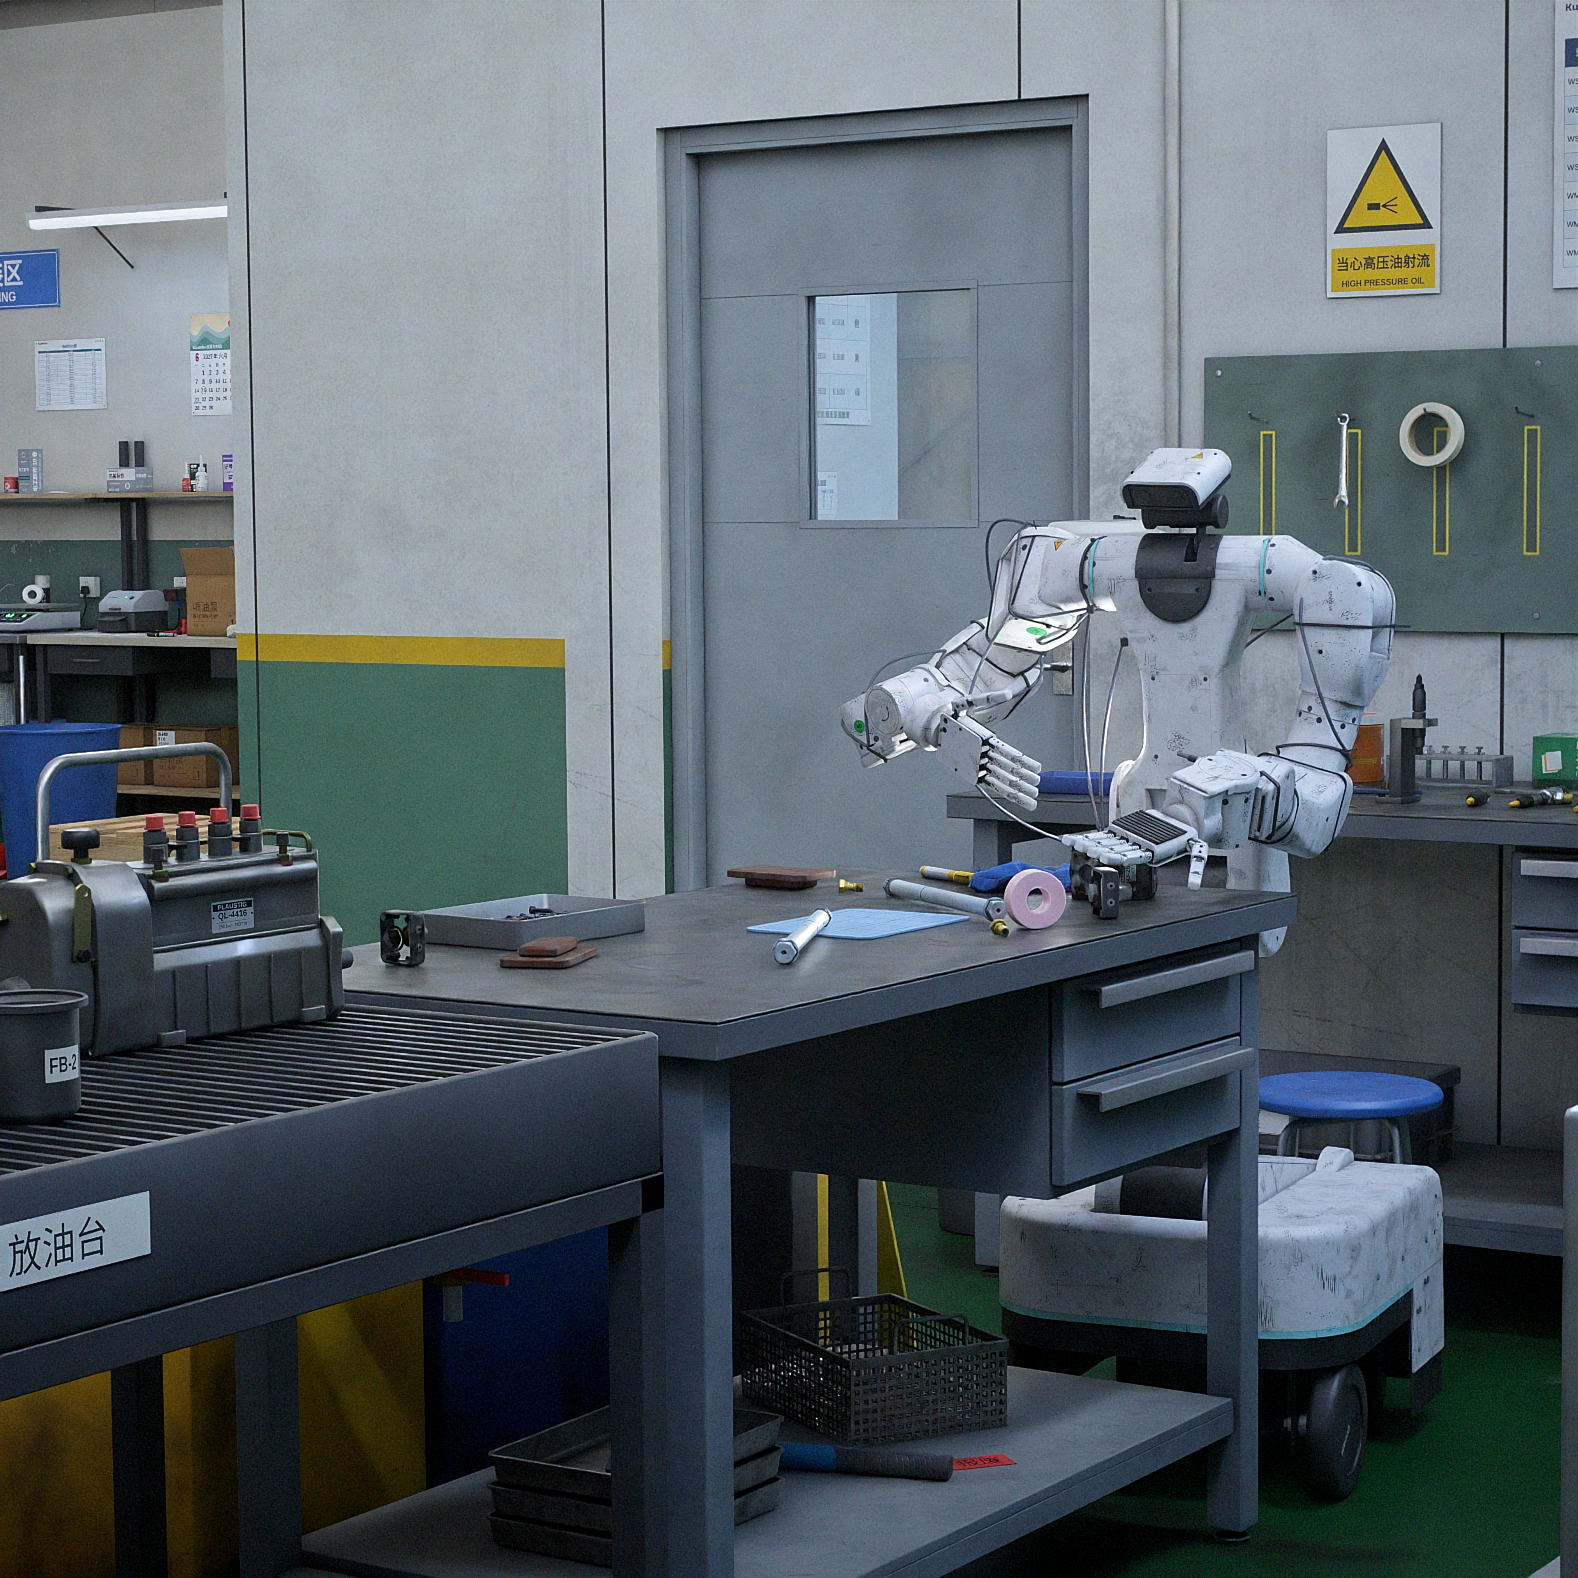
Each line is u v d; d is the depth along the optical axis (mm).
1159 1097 4346
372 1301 4179
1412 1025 6470
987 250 6933
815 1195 4966
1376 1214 4859
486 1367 4364
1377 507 6415
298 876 3463
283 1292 2966
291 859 3462
